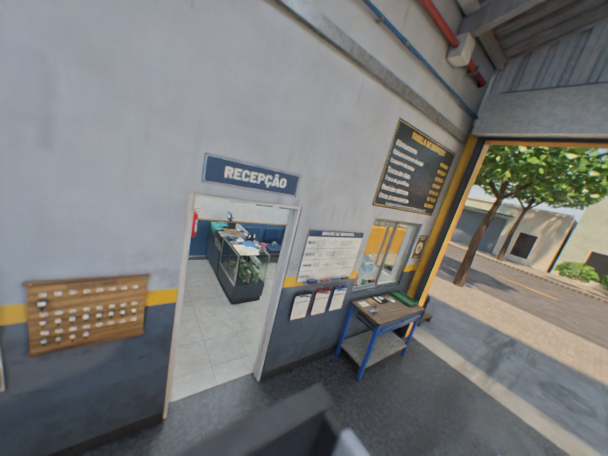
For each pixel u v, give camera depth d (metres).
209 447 0.520
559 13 2.511
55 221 1.211
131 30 1.135
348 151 2.208
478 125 3.123
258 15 1.417
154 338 1.735
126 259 1.455
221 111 1.479
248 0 1.363
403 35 2.113
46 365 1.403
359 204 2.564
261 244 3.888
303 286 2.493
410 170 2.897
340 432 0.674
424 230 3.692
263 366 2.578
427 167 3.100
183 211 1.551
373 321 2.805
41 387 1.427
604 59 2.565
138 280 1.520
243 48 1.431
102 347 1.549
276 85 1.619
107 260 1.399
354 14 1.772
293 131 1.812
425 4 2.035
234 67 1.437
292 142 1.839
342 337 3.212
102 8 1.060
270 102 1.635
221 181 1.622
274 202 1.931
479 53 2.901
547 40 2.842
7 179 1.071
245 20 1.388
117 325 1.539
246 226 5.483
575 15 2.510
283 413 0.631
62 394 1.507
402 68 2.244
